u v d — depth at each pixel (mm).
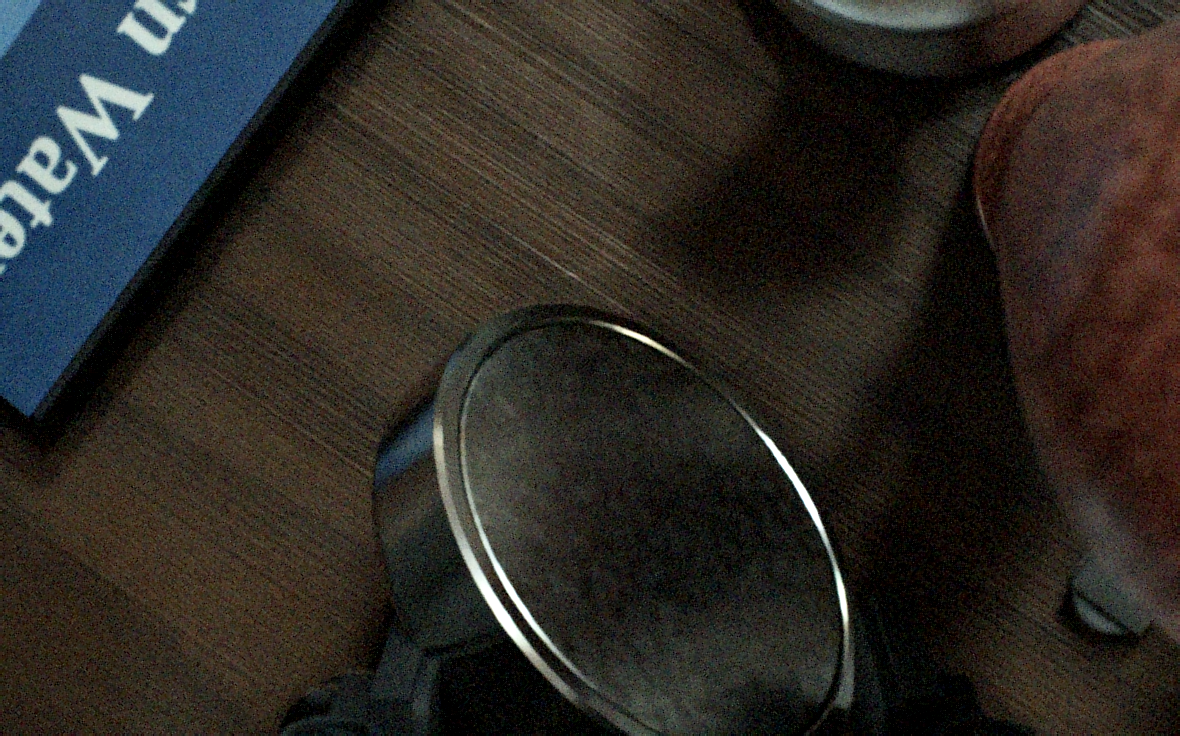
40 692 361
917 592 333
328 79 340
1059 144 107
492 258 339
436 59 337
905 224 327
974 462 329
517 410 292
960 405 329
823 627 309
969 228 325
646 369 316
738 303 333
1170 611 88
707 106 330
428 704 263
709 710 283
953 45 312
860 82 326
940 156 325
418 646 277
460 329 341
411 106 338
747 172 330
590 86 333
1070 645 330
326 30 325
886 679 268
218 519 352
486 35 335
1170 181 84
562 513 286
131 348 351
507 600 270
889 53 315
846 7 253
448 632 273
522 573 275
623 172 334
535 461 289
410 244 341
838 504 334
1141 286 83
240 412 349
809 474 334
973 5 251
